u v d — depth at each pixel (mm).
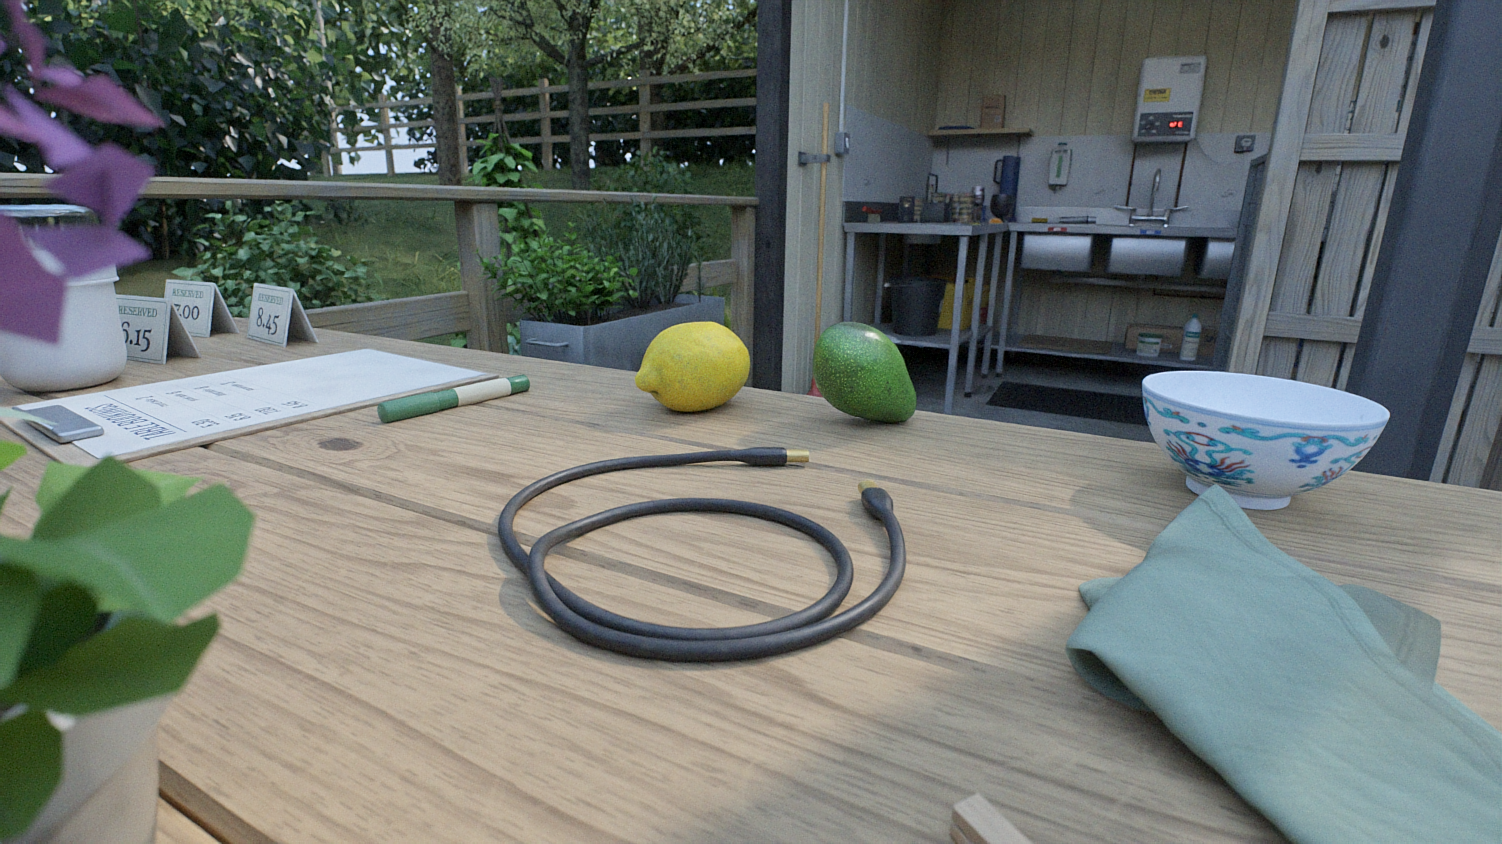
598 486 422
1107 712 241
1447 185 962
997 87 4413
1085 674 244
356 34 21115
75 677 88
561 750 216
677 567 329
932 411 3539
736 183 8943
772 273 2770
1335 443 353
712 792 201
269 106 5579
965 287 3747
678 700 239
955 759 215
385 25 21781
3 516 368
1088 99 4204
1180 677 219
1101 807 197
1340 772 199
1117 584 270
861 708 237
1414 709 224
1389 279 1021
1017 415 3488
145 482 110
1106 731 227
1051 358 4658
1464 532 372
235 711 229
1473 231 962
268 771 205
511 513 369
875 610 288
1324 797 189
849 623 277
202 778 202
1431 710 224
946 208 3862
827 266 3271
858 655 265
